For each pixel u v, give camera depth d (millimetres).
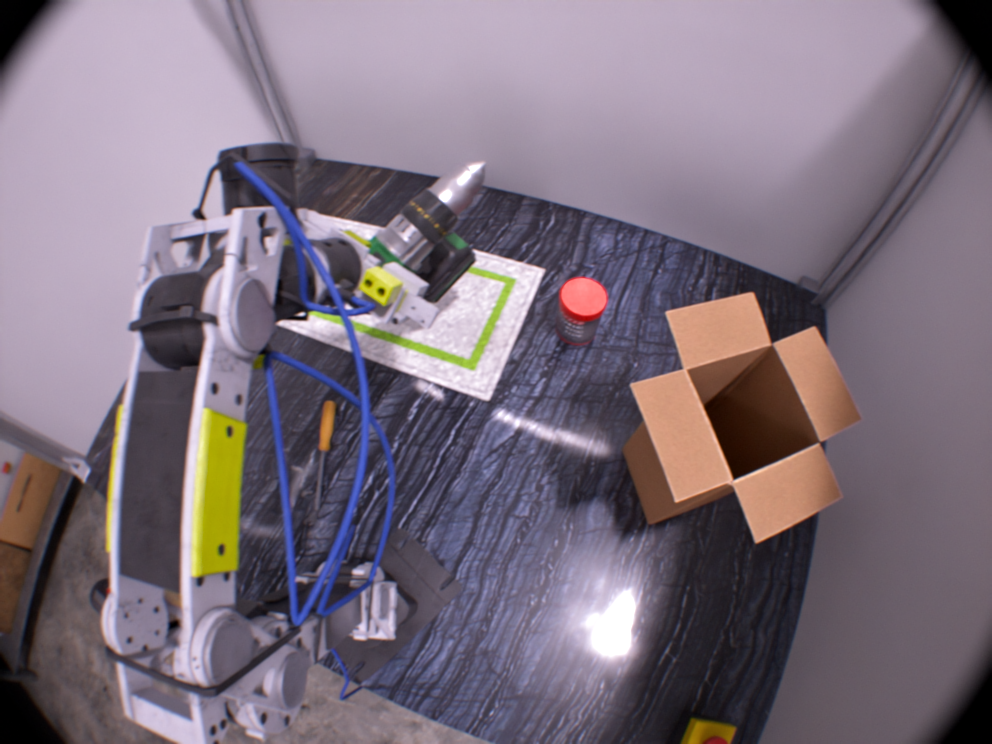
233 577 202
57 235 508
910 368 453
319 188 983
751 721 461
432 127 844
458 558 609
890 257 547
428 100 783
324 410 700
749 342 434
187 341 202
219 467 195
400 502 648
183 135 697
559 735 484
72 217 527
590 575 589
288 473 672
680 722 473
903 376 467
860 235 612
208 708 152
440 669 536
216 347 202
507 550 611
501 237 874
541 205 913
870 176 522
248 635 192
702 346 431
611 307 789
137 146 604
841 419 379
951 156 361
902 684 254
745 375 498
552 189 886
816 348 415
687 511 621
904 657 275
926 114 370
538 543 614
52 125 407
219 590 187
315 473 671
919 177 441
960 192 349
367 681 527
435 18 610
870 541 436
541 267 835
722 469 375
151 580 167
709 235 815
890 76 366
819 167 568
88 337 643
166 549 172
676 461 381
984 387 290
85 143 490
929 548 316
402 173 986
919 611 288
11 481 1105
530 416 702
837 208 611
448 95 758
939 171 397
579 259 841
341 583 428
